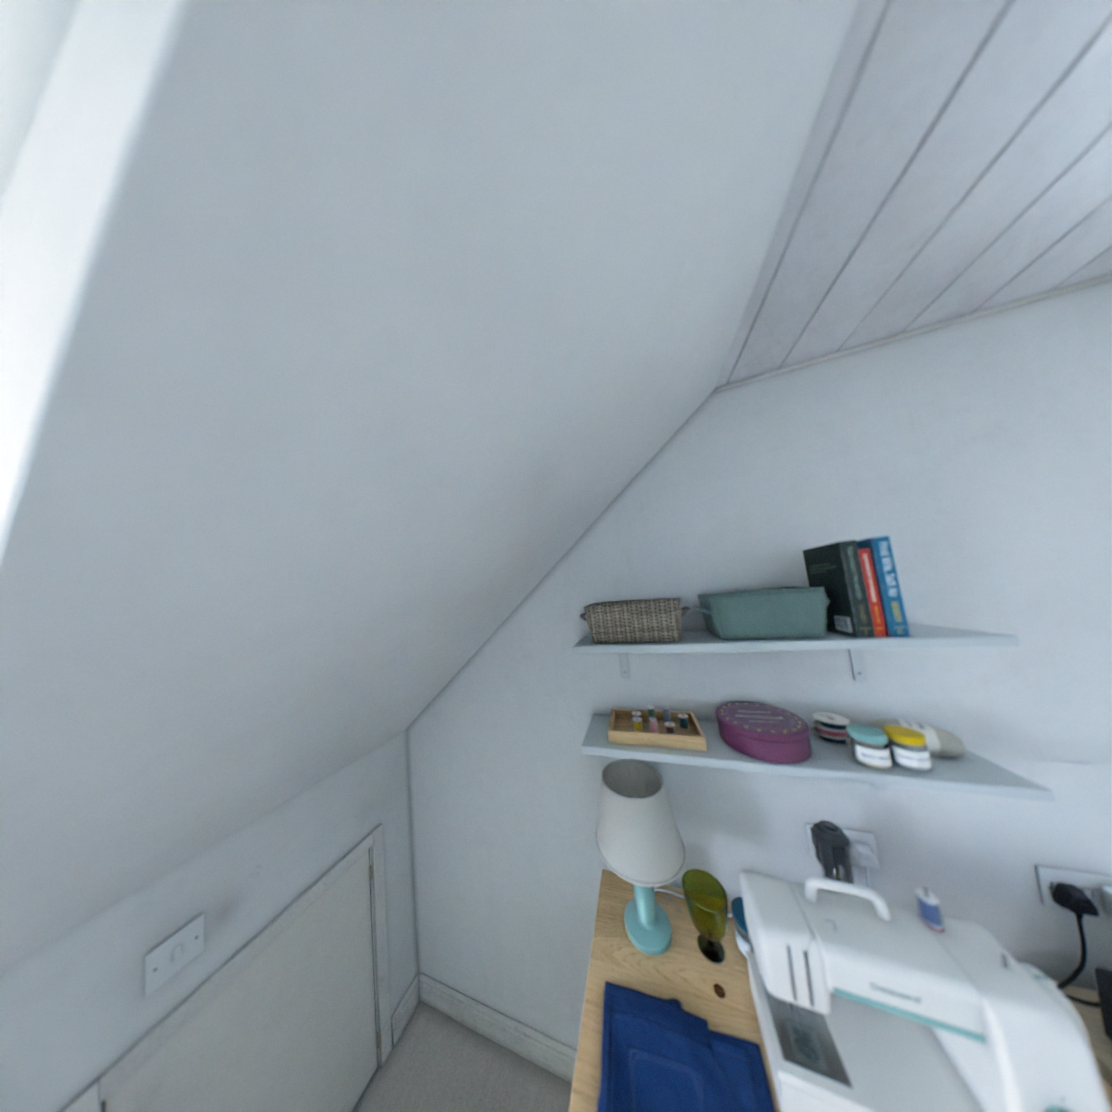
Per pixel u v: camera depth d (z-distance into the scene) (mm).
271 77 119
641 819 665
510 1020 986
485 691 1107
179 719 336
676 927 716
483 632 998
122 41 130
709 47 221
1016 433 629
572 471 593
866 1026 474
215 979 636
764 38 243
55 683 222
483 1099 875
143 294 135
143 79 110
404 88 144
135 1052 529
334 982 868
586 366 394
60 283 141
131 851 456
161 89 107
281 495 243
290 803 821
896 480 702
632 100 213
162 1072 561
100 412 150
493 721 1086
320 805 893
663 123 239
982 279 579
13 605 177
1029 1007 362
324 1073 813
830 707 726
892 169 406
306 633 384
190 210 129
